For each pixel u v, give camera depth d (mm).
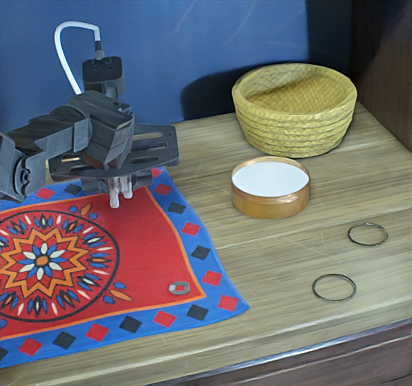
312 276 1002
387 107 1268
